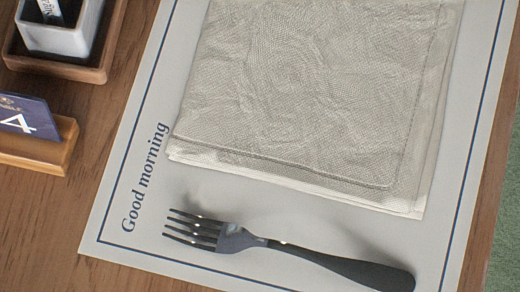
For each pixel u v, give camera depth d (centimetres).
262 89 95.1
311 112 94.4
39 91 95.6
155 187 92.5
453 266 89.9
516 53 96.1
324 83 95.2
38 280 90.1
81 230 91.5
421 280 89.6
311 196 92.1
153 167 93.1
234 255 90.5
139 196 92.3
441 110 94.3
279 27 97.1
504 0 97.7
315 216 91.5
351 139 93.5
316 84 95.2
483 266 89.9
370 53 96.1
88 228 91.5
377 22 97.1
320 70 95.6
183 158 93.1
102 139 94.1
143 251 90.7
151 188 92.5
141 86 95.6
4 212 92.1
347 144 93.4
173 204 92.0
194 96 94.8
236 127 94.0
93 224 91.6
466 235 90.7
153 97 95.2
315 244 90.7
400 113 94.2
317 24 97.1
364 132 93.7
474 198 91.8
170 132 94.1
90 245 91.0
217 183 92.6
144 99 95.2
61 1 93.2
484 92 94.9
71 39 91.6
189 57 96.4
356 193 91.9
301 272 89.9
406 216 91.3
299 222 91.3
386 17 97.2
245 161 93.0
